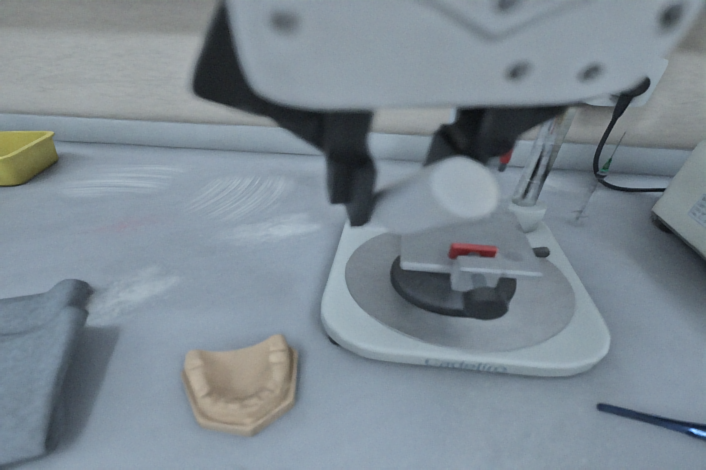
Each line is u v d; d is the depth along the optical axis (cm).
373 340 26.1
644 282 35.5
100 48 56.1
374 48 8.1
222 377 23.7
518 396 24.8
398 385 25.3
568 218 45.9
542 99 10.0
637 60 9.5
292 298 32.4
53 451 21.1
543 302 29.7
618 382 26.0
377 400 24.3
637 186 54.8
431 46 8.2
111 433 22.1
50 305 29.4
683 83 51.3
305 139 12.2
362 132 11.7
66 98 62.0
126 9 52.1
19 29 55.4
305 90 8.7
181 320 29.9
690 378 26.4
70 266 35.5
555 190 52.9
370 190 13.8
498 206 30.4
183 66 56.6
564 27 8.3
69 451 21.2
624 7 8.2
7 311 29.4
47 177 52.5
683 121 54.6
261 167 57.5
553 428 23.0
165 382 25.1
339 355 27.3
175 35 53.8
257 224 42.9
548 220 45.4
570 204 49.2
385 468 20.8
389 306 28.9
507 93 9.6
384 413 23.6
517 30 8.3
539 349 25.8
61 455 21.0
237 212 45.2
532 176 35.6
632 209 48.4
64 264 35.7
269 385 21.8
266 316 30.5
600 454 21.7
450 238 27.7
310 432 22.4
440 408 24.0
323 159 61.0
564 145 57.0
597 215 46.8
